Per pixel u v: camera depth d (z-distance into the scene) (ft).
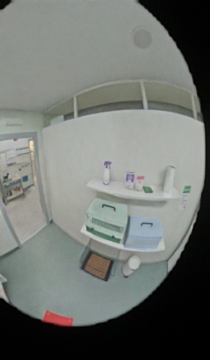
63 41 1.020
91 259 3.205
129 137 2.319
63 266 2.938
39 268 2.492
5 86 1.676
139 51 0.770
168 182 1.116
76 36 0.917
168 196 1.006
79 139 3.637
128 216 2.483
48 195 6.200
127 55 1.089
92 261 3.069
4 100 2.377
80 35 0.891
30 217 6.638
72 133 3.842
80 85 2.867
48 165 5.508
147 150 1.929
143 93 1.745
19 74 1.557
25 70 1.527
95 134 3.130
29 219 6.363
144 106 1.833
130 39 0.623
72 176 4.187
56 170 4.984
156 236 0.913
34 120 4.985
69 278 2.203
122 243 1.762
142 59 0.930
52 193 5.723
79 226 4.398
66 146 4.188
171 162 1.244
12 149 9.663
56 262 3.152
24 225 5.516
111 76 2.134
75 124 3.669
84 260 3.282
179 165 0.939
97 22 0.549
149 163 1.906
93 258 3.247
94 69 1.946
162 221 1.308
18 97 2.708
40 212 7.559
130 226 1.851
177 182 0.980
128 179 2.138
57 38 0.921
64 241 4.758
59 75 2.181
